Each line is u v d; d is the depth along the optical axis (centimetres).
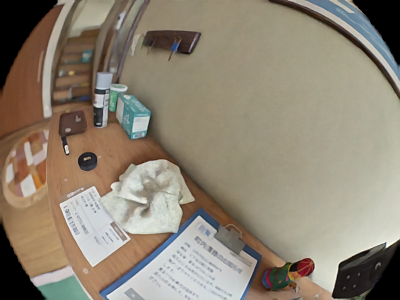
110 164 30.4
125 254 17.0
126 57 50.1
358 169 13.6
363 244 10.2
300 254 24.2
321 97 16.2
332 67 12.5
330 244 18.3
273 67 19.9
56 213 13.2
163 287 14.8
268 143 25.1
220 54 25.1
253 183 29.3
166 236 23.9
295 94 19.2
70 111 35.2
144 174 32.5
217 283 18.6
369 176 11.6
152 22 33.8
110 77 30.0
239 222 34.5
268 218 28.8
